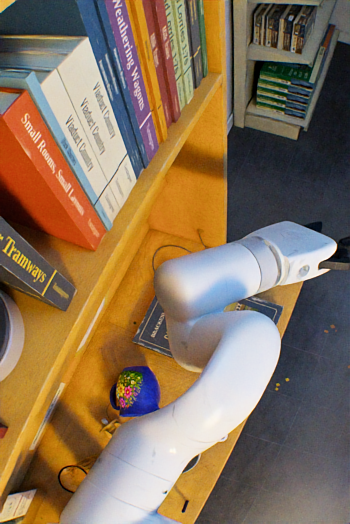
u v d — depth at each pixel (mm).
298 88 1855
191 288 427
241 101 2028
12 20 248
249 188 2069
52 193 300
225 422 368
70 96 264
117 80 314
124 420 932
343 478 1467
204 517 1450
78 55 250
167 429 366
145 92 366
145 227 1101
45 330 377
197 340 431
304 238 539
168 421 365
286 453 1544
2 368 343
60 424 934
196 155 717
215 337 406
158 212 1015
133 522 329
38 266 310
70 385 975
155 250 1108
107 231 415
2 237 253
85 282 395
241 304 997
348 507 1404
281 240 529
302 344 1733
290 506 1439
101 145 335
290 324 1774
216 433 370
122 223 418
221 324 410
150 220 1083
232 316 412
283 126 2110
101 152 340
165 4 322
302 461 1521
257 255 481
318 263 522
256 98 2150
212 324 424
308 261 507
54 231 399
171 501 839
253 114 2139
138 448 367
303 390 1650
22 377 360
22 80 213
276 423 1603
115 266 761
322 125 2216
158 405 878
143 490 346
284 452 1546
